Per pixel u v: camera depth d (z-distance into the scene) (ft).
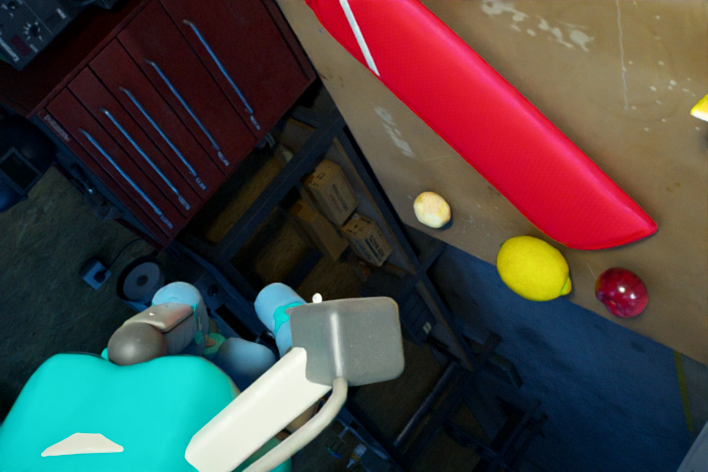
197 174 8.674
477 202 3.396
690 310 2.904
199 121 8.281
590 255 3.087
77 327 10.269
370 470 12.832
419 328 12.484
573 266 3.267
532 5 2.144
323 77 3.431
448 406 13.703
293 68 9.102
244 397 0.615
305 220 10.894
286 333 0.930
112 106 7.674
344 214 10.412
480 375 17.265
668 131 2.184
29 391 0.685
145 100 7.904
